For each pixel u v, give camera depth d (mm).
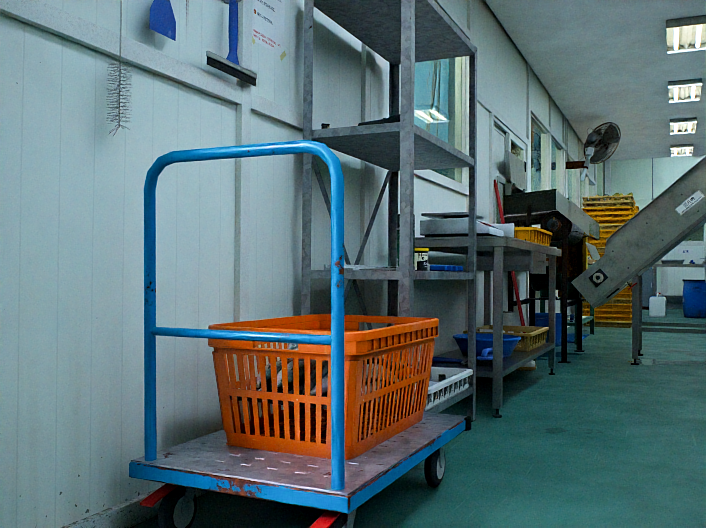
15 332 1435
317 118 2647
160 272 1841
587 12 5083
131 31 1740
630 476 2185
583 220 5117
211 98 2042
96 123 1636
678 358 5400
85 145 1605
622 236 5027
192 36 1961
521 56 6148
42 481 1496
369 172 3041
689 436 2742
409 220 2281
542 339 4314
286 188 2437
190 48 1953
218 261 2075
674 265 11478
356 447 1641
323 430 1918
